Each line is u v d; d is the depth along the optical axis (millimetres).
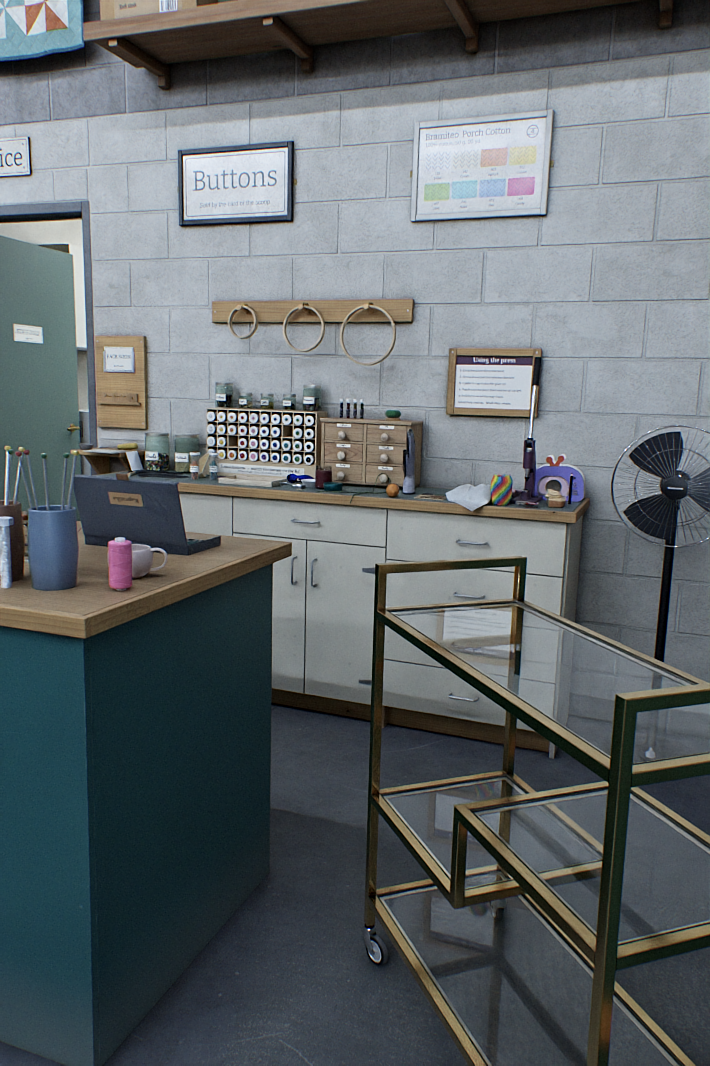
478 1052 1459
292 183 3423
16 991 1626
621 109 2958
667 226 2961
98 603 1485
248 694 2036
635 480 2839
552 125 3038
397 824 1722
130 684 1575
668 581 2911
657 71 2901
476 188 3165
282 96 3396
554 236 3101
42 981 1596
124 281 3797
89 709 1468
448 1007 1559
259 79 3420
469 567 1831
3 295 4568
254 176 3480
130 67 3620
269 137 3442
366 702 3204
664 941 1121
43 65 3772
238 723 2001
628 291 3039
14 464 4749
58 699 1475
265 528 3245
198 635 1790
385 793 1854
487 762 2944
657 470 2855
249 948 1944
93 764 1494
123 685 1555
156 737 1675
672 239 2962
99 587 1600
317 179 3395
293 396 3496
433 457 3402
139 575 1672
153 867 1709
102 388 3908
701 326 2971
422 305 3323
